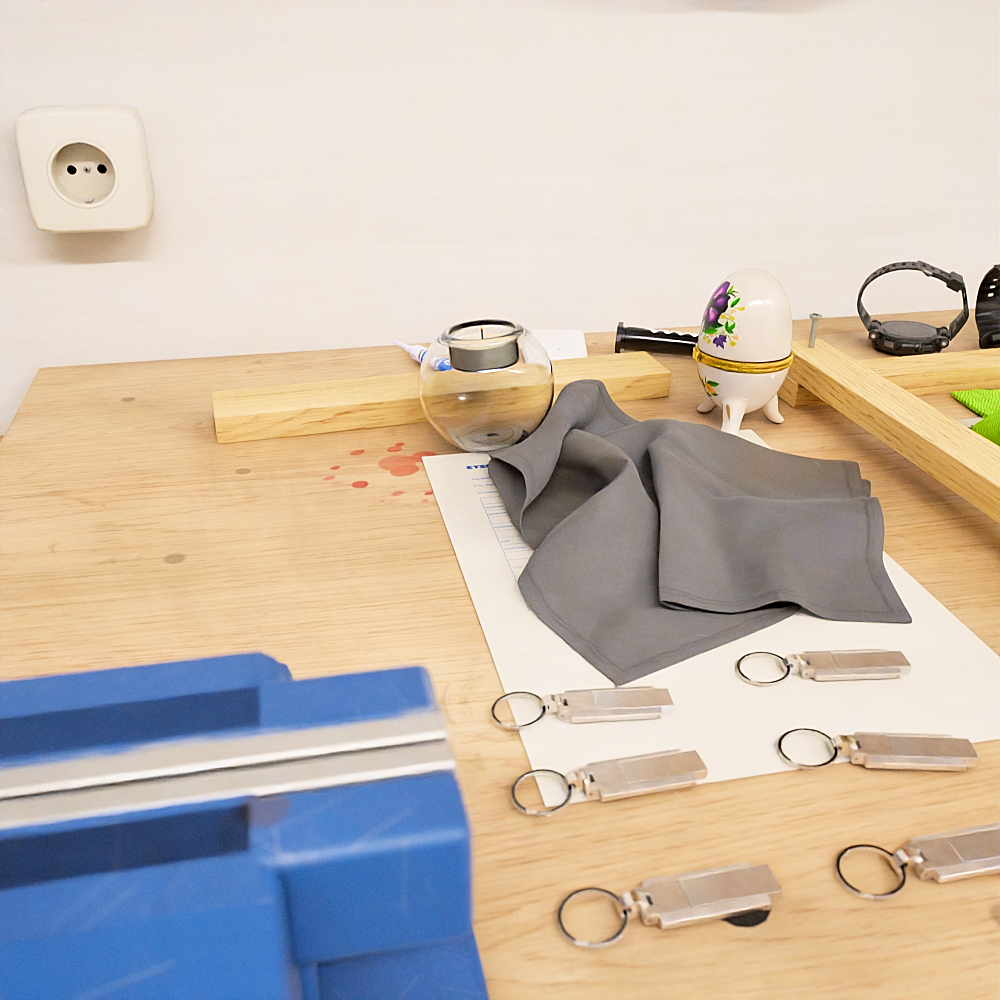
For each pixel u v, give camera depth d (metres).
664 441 0.564
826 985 0.300
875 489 0.586
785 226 0.837
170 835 0.181
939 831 0.353
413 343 0.816
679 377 0.745
